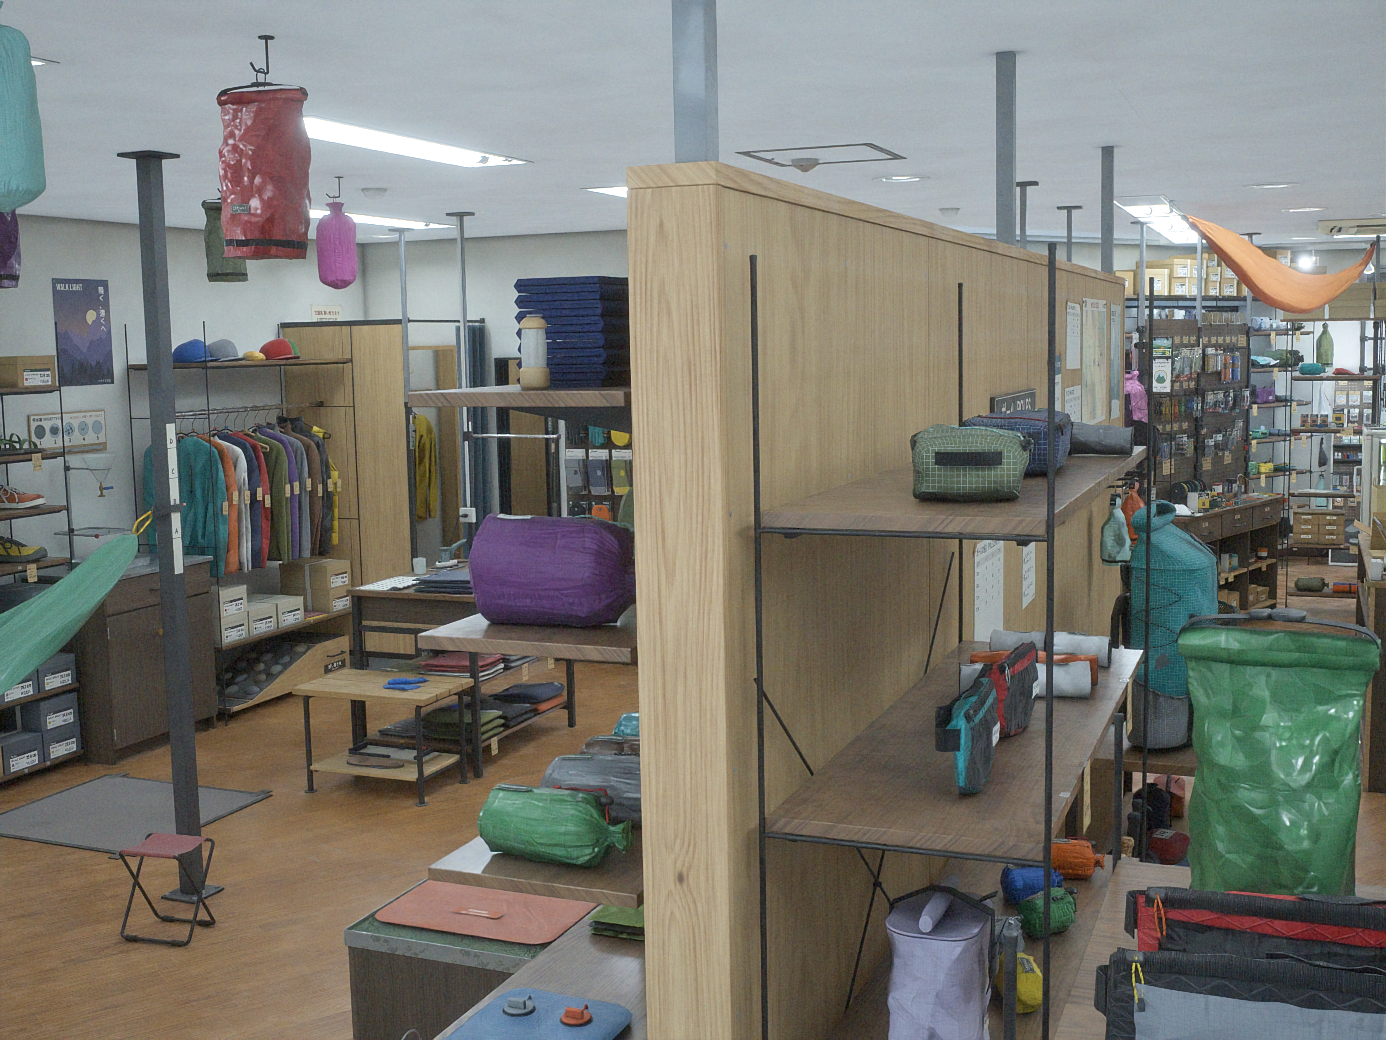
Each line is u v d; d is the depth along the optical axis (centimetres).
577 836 184.3
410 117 419.2
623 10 289.4
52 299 693.7
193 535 743.5
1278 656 119.7
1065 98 407.1
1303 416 977.9
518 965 343.1
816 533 168.0
